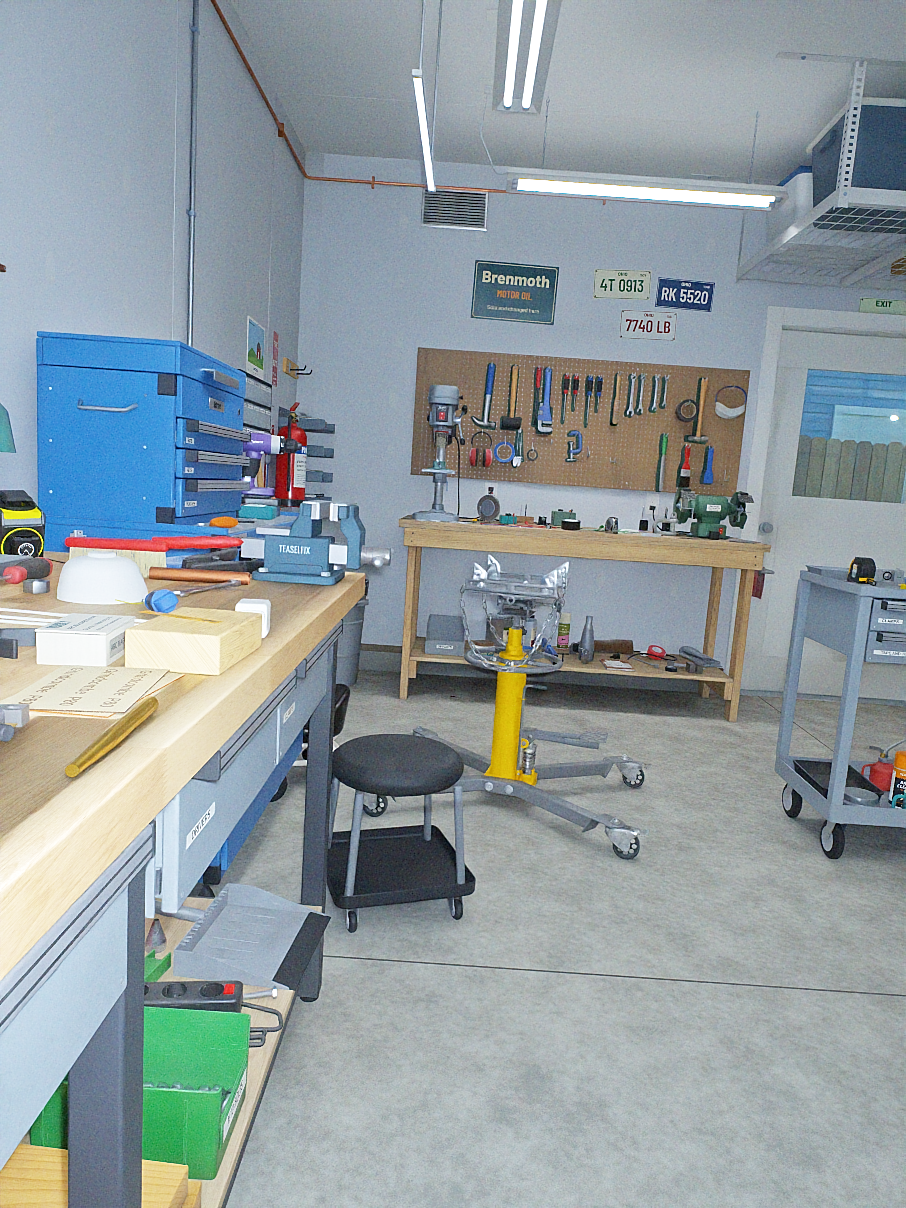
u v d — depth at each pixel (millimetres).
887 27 2826
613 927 2082
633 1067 1577
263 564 1518
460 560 4593
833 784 2472
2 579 1163
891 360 4505
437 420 4028
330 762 1643
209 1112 990
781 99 3378
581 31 2981
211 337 2982
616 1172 1330
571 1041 1639
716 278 4358
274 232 3763
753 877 2414
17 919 377
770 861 2530
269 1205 1227
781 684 4780
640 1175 1328
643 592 4610
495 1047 1606
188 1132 995
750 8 2771
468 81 3409
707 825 2777
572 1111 1455
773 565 4673
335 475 4529
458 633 4499
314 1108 1420
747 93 3348
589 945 1991
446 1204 1250
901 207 3127
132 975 647
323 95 3623
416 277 4371
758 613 4719
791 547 4657
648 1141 1399
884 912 2258
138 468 1776
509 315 4393
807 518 4636
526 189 3576
